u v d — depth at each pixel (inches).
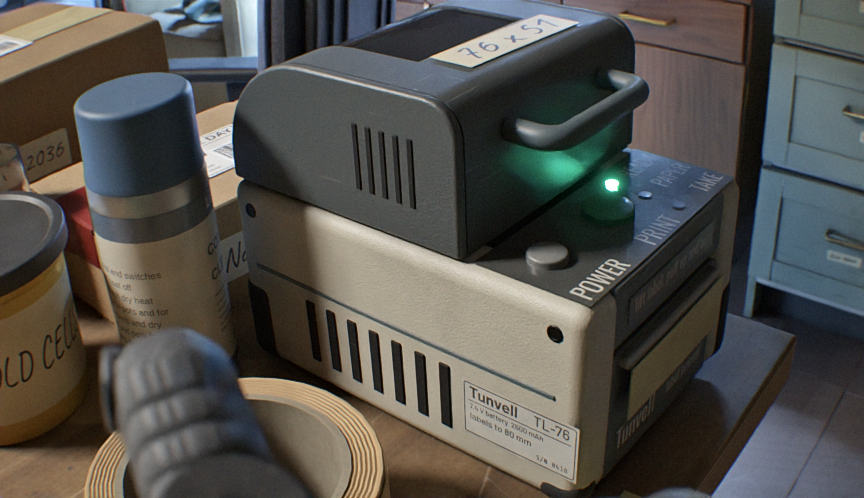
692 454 14.66
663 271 13.41
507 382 13.30
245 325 18.54
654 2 73.83
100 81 22.46
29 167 21.31
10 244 14.94
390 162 13.17
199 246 15.11
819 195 67.25
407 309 14.10
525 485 14.34
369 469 12.12
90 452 15.28
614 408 13.49
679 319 14.07
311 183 14.52
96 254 17.75
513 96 13.08
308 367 16.57
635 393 13.35
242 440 3.83
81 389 16.38
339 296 15.09
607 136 15.46
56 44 22.27
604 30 14.94
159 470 3.67
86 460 15.10
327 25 37.37
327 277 15.09
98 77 22.37
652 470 14.42
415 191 13.07
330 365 16.07
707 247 14.63
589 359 12.28
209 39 97.24
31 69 20.69
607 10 76.91
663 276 13.46
